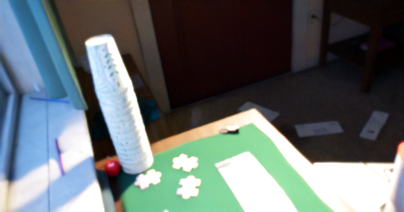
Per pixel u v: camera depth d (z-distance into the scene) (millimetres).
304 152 1793
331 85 2278
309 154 1776
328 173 1017
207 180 808
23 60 1064
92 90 1630
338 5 2137
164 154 902
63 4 1717
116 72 726
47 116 984
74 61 1052
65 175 765
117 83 733
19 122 973
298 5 2199
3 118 943
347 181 983
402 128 1848
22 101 1073
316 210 700
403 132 1821
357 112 2009
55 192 725
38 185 749
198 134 957
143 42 1947
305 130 1933
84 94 1608
